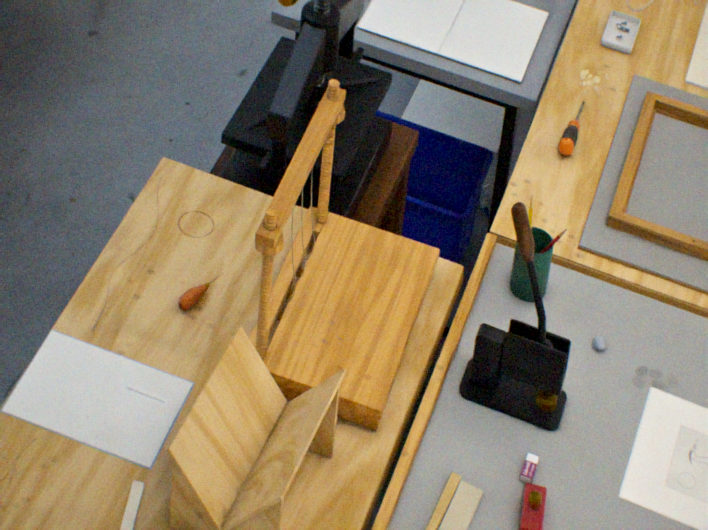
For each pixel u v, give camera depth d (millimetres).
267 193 3849
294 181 3189
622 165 3863
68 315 3316
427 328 3413
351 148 3805
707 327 3518
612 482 3176
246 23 5901
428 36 4242
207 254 3491
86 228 5045
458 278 3532
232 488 2968
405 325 3332
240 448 3014
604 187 3797
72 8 5838
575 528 3085
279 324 3290
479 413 3262
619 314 3513
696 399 3362
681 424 3306
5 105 5414
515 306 3492
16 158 5234
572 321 3480
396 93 5230
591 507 3126
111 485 3025
